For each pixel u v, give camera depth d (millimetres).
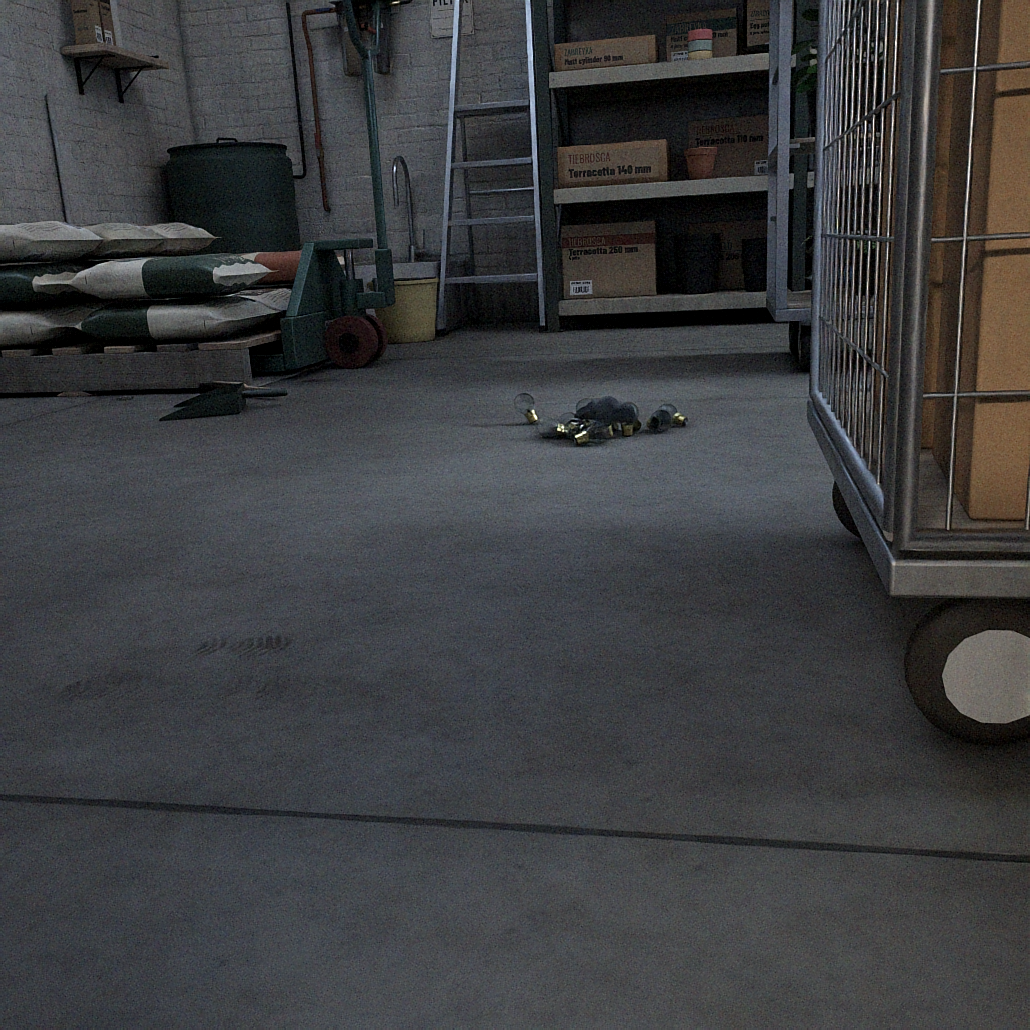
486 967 586
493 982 574
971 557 702
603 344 3883
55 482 1960
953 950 580
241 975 591
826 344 1233
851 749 805
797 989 557
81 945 626
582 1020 543
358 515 1593
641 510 1531
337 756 839
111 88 4509
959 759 782
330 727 891
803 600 1129
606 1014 546
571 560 1313
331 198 5168
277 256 3808
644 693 923
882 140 803
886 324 791
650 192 4281
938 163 917
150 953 615
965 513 763
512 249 5063
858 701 885
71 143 4229
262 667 1028
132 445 2307
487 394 2779
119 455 2197
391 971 588
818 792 747
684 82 4617
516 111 4655
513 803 755
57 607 1244
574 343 3978
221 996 576
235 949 614
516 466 1876
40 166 4036
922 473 890
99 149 4419
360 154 5083
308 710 926
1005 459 728
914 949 582
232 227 4685
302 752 849
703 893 641
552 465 1868
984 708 782
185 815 764
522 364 3403
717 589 1178
